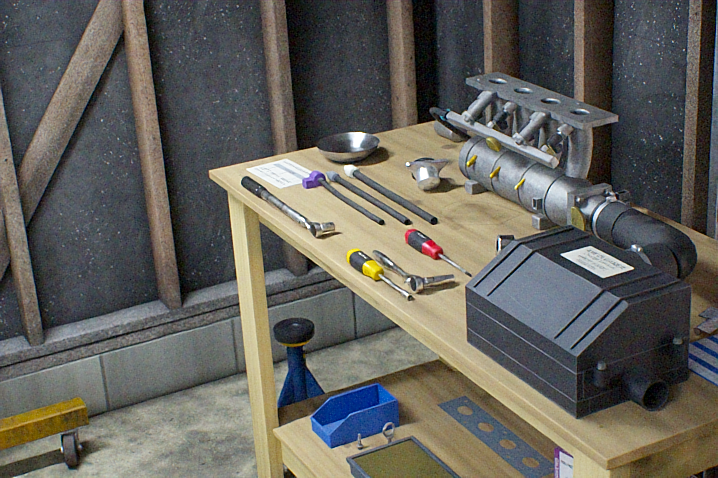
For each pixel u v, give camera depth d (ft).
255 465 11.159
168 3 11.483
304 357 11.472
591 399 6.131
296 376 11.478
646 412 6.146
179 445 11.546
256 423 10.573
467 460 9.823
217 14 11.731
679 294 6.187
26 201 11.371
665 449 6.098
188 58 11.733
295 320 11.503
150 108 11.407
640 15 9.902
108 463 11.337
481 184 8.980
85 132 11.497
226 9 11.764
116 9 11.204
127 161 11.779
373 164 9.756
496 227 8.432
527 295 6.487
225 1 11.734
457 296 7.483
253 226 9.756
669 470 6.159
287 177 9.585
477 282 6.756
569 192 8.027
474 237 8.297
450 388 10.876
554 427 6.129
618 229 7.671
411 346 13.062
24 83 11.097
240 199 9.365
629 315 6.074
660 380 6.075
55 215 11.614
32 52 11.046
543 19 11.063
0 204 11.295
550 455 9.817
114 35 11.269
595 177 10.644
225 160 12.240
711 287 7.386
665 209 10.181
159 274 12.161
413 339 13.204
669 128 9.902
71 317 12.008
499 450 9.922
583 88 10.293
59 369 11.793
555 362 6.174
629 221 7.606
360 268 7.836
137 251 12.108
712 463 6.292
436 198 8.998
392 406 10.253
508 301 6.532
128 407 12.249
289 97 12.019
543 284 6.482
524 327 6.358
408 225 8.559
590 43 10.180
